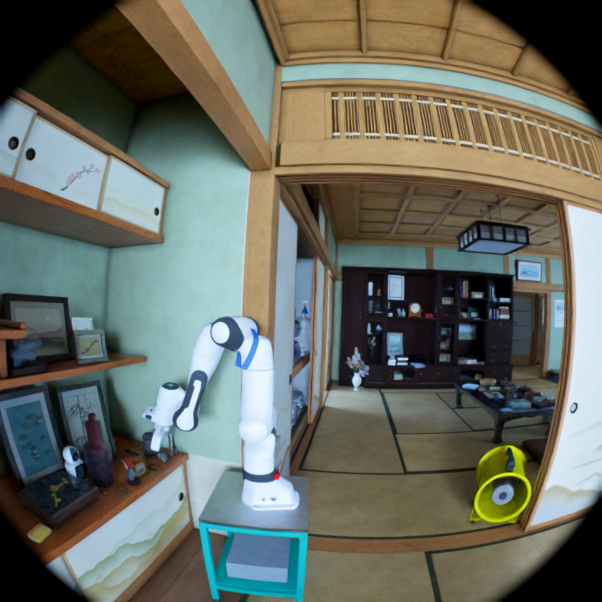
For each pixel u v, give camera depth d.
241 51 0.912
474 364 5.083
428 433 3.049
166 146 1.505
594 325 1.091
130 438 1.507
